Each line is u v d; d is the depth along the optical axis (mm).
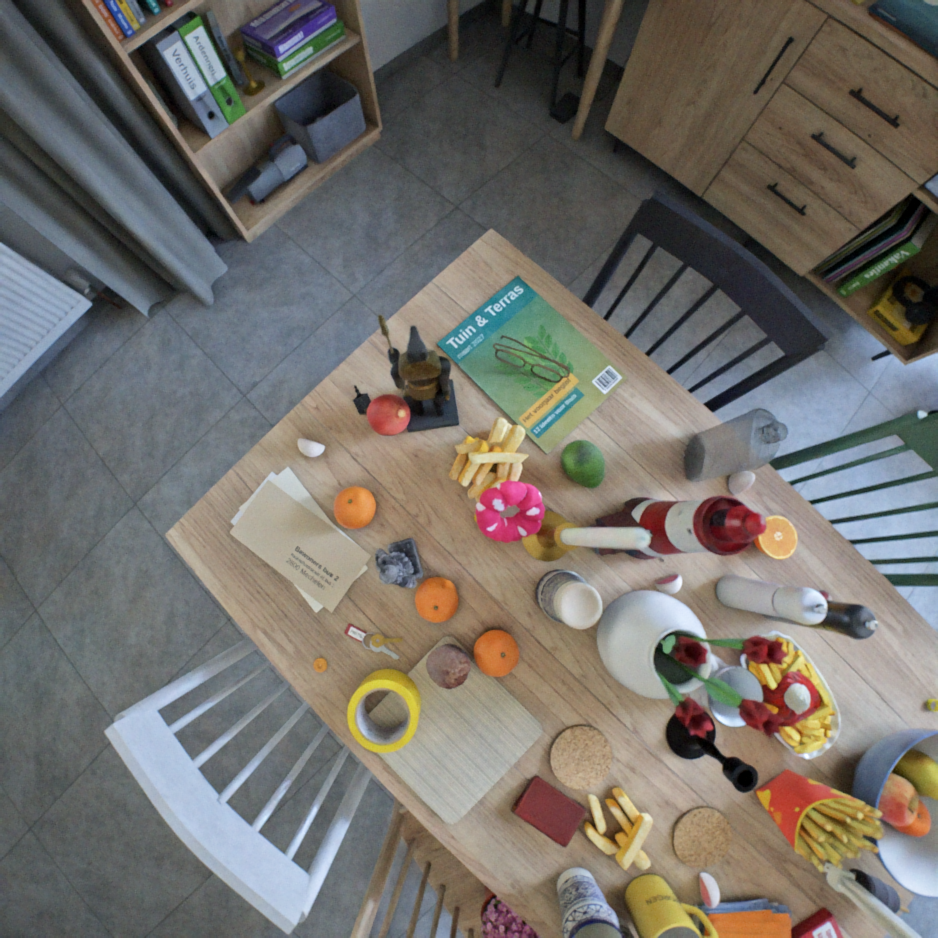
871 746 538
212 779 1261
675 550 515
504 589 630
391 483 662
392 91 1735
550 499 652
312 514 651
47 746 1281
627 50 1587
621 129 1491
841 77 901
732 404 1445
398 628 623
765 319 622
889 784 507
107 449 1466
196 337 1536
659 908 487
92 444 1472
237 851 483
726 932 508
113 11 777
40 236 1208
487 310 706
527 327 699
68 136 891
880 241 1162
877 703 583
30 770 1266
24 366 1377
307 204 1631
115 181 1054
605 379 680
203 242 1397
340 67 1455
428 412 666
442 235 1588
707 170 1375
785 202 1227
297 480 663
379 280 1558
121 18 799
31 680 1322
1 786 1255
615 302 829
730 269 612
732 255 592
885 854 502
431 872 812
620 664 499
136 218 1122
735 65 1060
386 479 663
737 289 629
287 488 661
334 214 1618
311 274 1571
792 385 1453
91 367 1528
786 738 549
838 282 1387
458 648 577
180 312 1558
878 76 842
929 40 764
